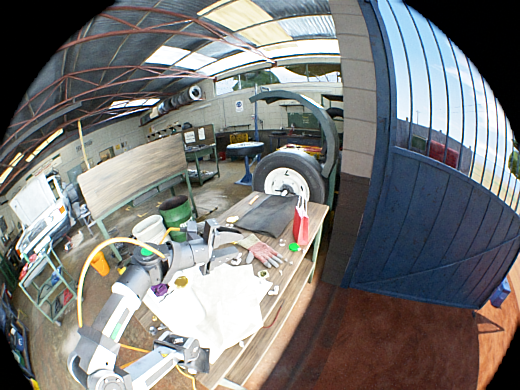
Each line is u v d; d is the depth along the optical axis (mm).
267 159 1460
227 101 4836
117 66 1656
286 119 4387
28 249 1095
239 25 1556
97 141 5708
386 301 1299
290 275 709
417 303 1171
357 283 1392
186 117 6030
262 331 986
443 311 968
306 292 1532
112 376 113
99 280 1697
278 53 2837
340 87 3025
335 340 1123
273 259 791
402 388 604
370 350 977
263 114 4613
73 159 4737
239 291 661
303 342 1151
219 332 511
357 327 1171
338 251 1334
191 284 692
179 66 3056
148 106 6187
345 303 1376
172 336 369
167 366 264
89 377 85
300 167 1345
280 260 764
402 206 869
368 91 603
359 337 1095
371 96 612
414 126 2582
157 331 512
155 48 1710
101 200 1351
